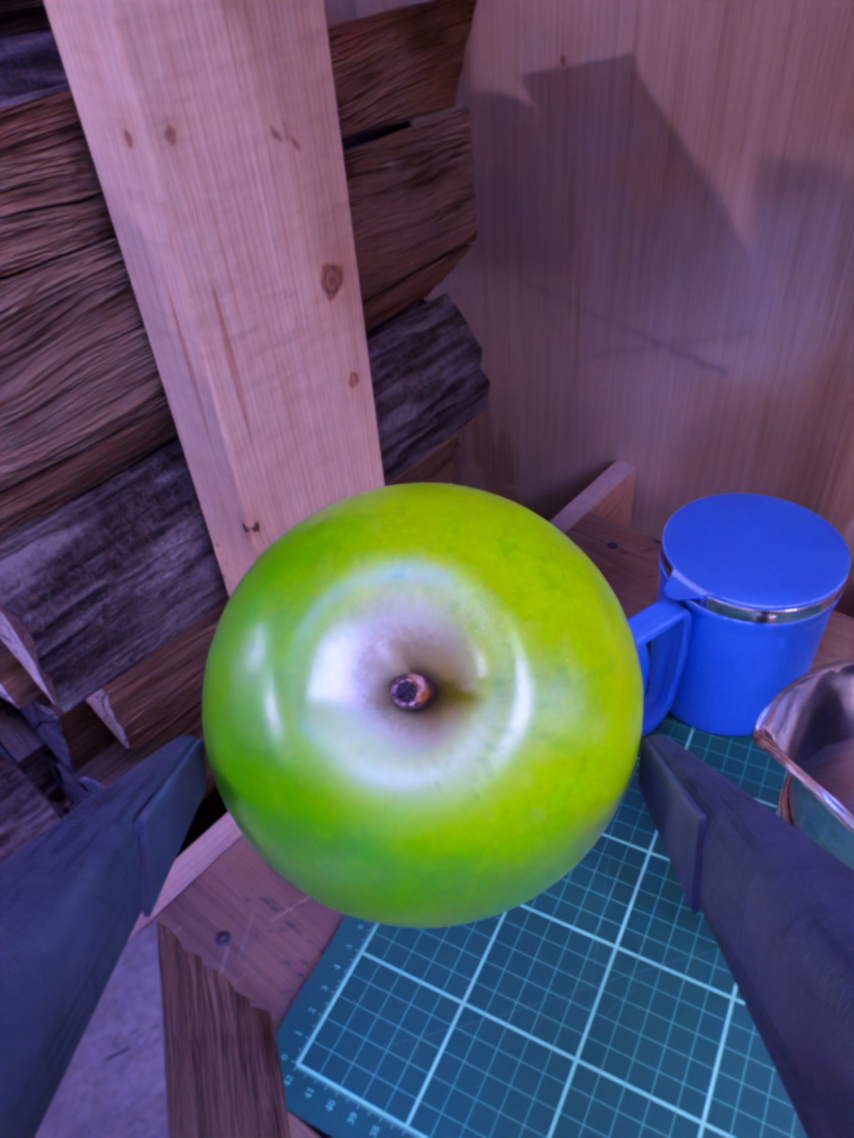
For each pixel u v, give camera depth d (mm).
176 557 421
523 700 115
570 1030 340
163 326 331
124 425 361
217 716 129
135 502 408
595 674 122
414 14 411
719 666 407
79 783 574
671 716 456
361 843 116
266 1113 312
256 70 295
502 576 121
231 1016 315
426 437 548
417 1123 319
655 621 384
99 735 551
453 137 452
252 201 315
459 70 467
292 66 305
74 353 330
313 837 119
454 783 114
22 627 374
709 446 616
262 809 123
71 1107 263
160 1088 254
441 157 451
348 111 419
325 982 360
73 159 319
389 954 368
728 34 462
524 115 565
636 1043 335
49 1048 86
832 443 554
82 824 109
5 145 295
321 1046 341
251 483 371
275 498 387
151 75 267
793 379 547
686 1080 325
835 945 83
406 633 123
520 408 716
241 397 347
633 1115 317
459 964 363
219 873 405
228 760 126
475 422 762
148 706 479
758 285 528
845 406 535
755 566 391
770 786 420
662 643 418
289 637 122
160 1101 252
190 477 426
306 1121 323
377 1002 353
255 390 352
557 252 608
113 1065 267
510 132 579
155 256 308
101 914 100
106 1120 255
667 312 578
